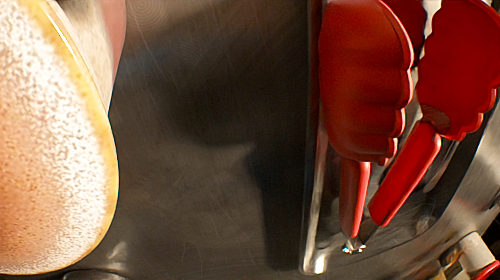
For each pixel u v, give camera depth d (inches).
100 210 2.52
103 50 2.86
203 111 6.30
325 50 4.61
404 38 3.43
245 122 6.72
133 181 7.15
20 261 2.74
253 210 8.88
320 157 7.75
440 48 5.94
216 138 6.84
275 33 5.48
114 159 2.26
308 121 6.20
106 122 2.04
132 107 5.85
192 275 10.93
